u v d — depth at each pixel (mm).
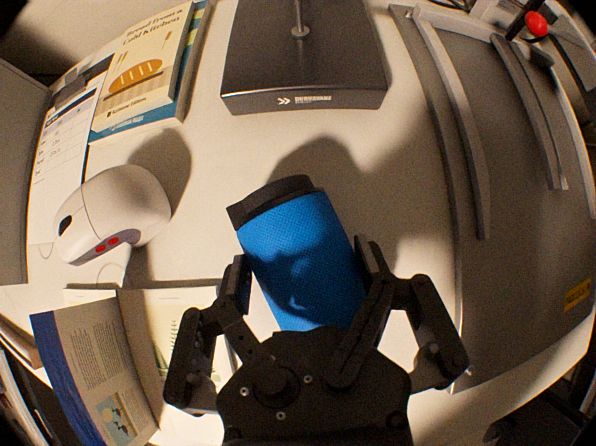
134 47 220
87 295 220
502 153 199
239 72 189
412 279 117
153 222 201
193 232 227
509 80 204
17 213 229
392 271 213
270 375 83
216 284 222
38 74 238
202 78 241
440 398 197
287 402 79
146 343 210
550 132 172
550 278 183
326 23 189
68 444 582
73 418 94
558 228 186
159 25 220
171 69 209
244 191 226
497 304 188
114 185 163
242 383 88
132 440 150
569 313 173
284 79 186
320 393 81
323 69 184
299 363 93
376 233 216
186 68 225
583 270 175
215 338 132
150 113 221
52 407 660
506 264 191
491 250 193
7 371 258
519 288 187
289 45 189
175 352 102
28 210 251
